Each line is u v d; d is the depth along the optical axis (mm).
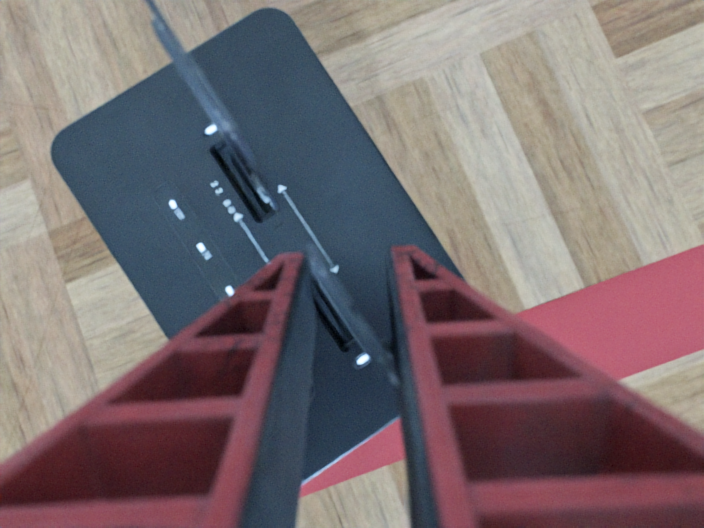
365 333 71
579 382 56
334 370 142
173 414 57
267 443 53
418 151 222
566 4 223
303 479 141
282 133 145
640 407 52
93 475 59
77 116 233
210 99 74
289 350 69
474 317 76
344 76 227
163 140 143
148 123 143
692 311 209
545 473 58
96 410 58
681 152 215
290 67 146
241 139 76
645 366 208
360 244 144
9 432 222
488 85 222
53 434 55
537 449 57
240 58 145
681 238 212
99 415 57
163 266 142
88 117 143
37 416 222
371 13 229
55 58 236
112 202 142
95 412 58
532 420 56
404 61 226
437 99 223
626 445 54
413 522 61
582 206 215
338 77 227
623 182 215
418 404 56
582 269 213
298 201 144
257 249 143
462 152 221
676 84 217
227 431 57
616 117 218
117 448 58
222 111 71
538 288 214
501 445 57
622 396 53
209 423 56
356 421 142
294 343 74
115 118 143
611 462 56
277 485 55
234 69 145
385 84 225
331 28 229
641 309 210
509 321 69
